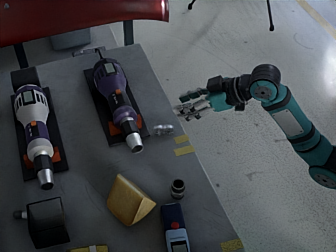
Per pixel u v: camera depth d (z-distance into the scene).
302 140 1.008
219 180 2.146
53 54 2.422
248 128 2.368
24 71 1.213
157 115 1.220
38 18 1.690
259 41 2.876
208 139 2.325
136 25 3.037
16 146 1.159
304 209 2.023
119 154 1.131
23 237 0.979
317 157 1.018
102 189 1.060
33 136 1.069
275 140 2.306
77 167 1.107
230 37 2.914
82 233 0.982
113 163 1.112
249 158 2.232
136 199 0.941
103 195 1.048
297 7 3.127
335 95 2.518
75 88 1.304
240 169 2.187
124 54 1.405
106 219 1.004
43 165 1.019
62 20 1.687
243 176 2.158
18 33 1.652
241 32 2.947
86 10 1.717
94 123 1.207
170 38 2.926
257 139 2.314
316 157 1.019
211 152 2.265
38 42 2.500
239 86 0.959
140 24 3.043
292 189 2.098
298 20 3.021
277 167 2.188
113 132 1.157
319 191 2.086
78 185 1.070
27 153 1.063
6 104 1.267
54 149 1.090
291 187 2.106
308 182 2.122
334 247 1.892
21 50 1.885
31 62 2.381
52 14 1.702
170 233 0.945
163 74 2.684
